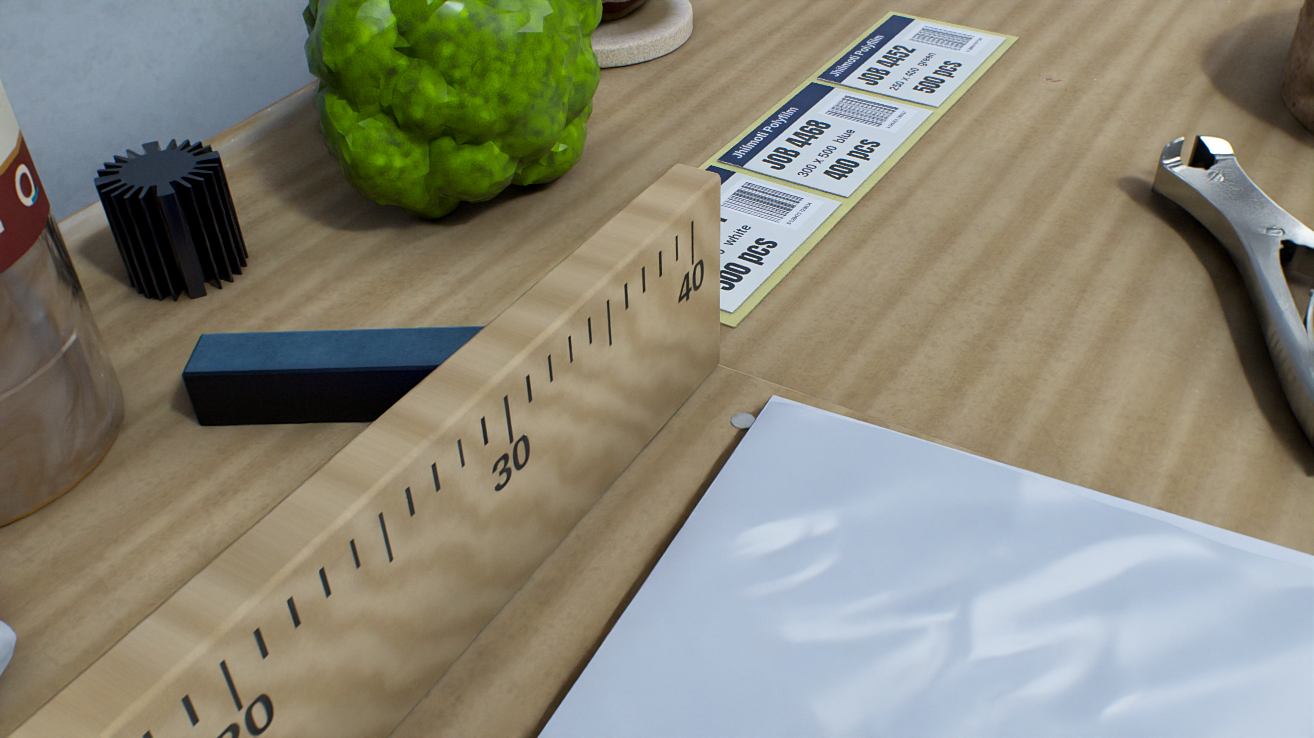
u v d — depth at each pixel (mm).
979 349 467
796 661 326
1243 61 661
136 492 418
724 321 485
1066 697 315
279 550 268
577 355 348
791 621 336
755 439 398
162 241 496
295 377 430
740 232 535
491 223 551
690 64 679
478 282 513
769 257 518
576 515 379
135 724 237
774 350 470
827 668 324
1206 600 339
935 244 526
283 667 273
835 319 485
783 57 682
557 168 554
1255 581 344
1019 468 384
